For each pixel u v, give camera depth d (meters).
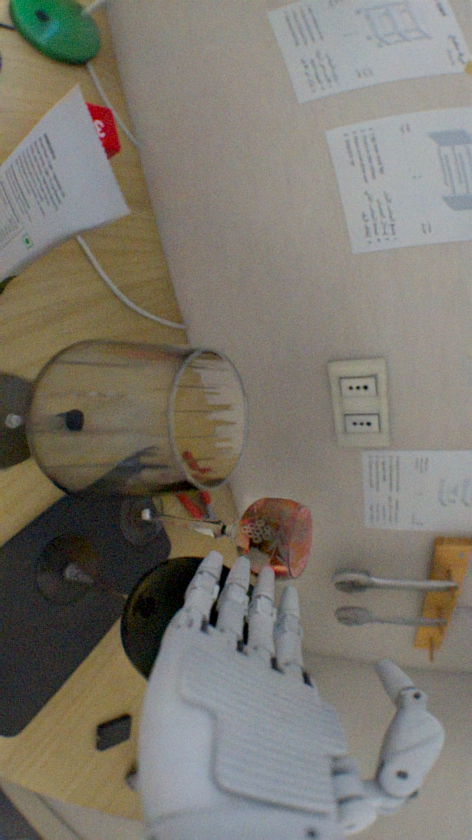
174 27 0.282
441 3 0.157
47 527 0.285
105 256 0.359
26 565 0.260
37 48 0.218
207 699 0.082
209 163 0.368
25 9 0.175
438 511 0.432
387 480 0.451
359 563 0.544
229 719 0.077
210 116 0.337
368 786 0.067
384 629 0.595
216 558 0.195
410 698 0.108
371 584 0.474
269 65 0.277
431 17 0.172
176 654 0.104
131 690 0.351
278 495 0.557
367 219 0.324
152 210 0.426
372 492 0.471
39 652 0.253
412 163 0.273
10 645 0.228
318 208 0.342
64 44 0.235
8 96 0.215
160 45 0.303
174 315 0.472
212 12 0.256
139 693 0.362
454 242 0.292
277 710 0.091
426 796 0.323
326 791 0.059
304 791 0.057
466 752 0.373
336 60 0.246
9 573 0.244
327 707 0.103
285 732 0.081
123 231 0.381
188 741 0.066
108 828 0.353
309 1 0.212
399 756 0.074
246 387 0.493
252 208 0.375
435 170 0.266
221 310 0.457
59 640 0.276
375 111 0.262
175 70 0.318
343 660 0.698
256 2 0.233
